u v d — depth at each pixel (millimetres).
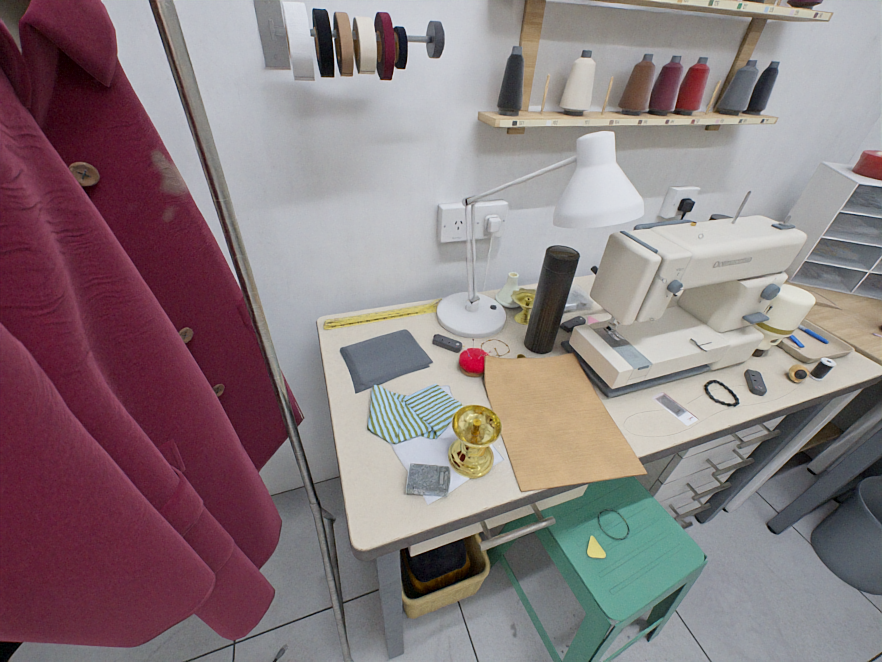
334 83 687
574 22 761
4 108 259
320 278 904
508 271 1088
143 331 377
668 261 603
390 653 949
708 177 1134
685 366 753
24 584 241
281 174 745
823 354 882
